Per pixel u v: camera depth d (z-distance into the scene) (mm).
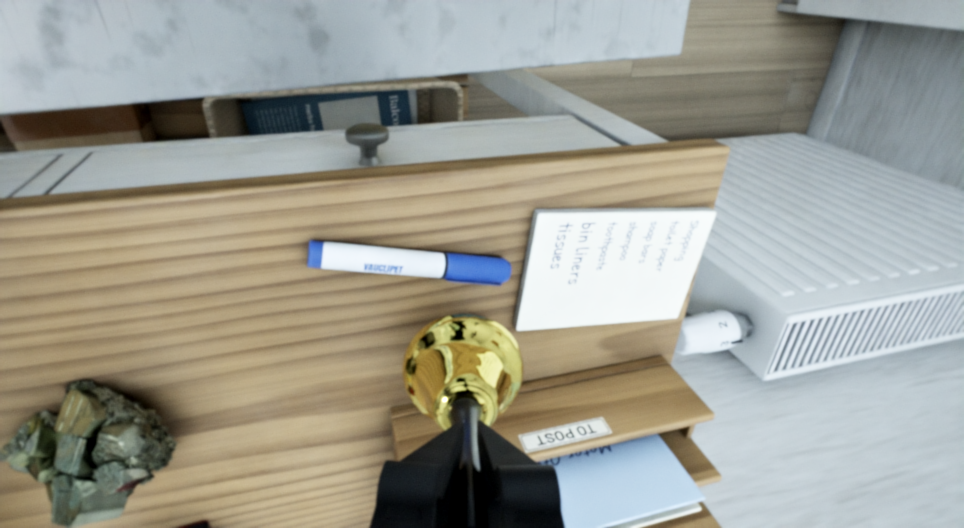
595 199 365
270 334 348
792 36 1278
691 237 396
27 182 349
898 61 1200
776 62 1303
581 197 361
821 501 524
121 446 303
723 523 502
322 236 323
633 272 398
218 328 335
